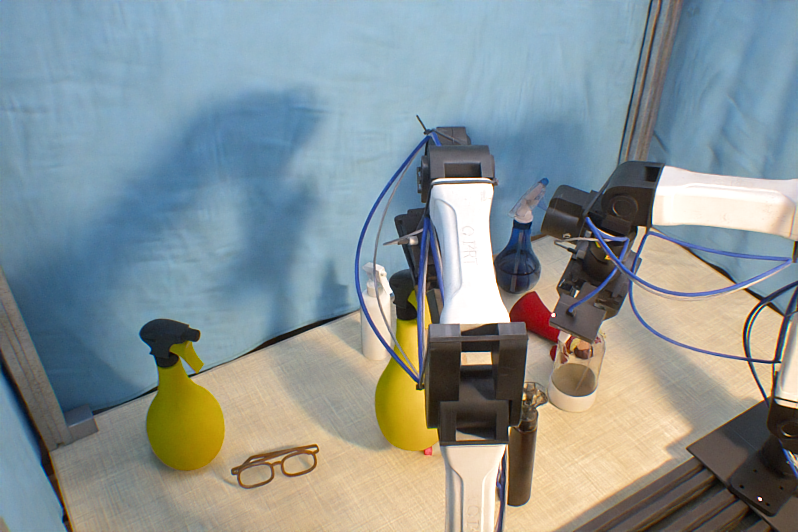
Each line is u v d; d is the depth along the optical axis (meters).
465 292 0.722
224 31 1.023
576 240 1.021
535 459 1.185
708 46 1.391
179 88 1.025
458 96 1.309
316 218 1.286
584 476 1.160
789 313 1.020
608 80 1.493
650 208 0.934
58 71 0.933
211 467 1.172
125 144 1.032
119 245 1.114
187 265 1.191
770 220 0.886
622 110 1.563
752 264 1.474
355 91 1.180
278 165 1.191
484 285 0.728
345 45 1.126
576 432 1.226
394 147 1.282
